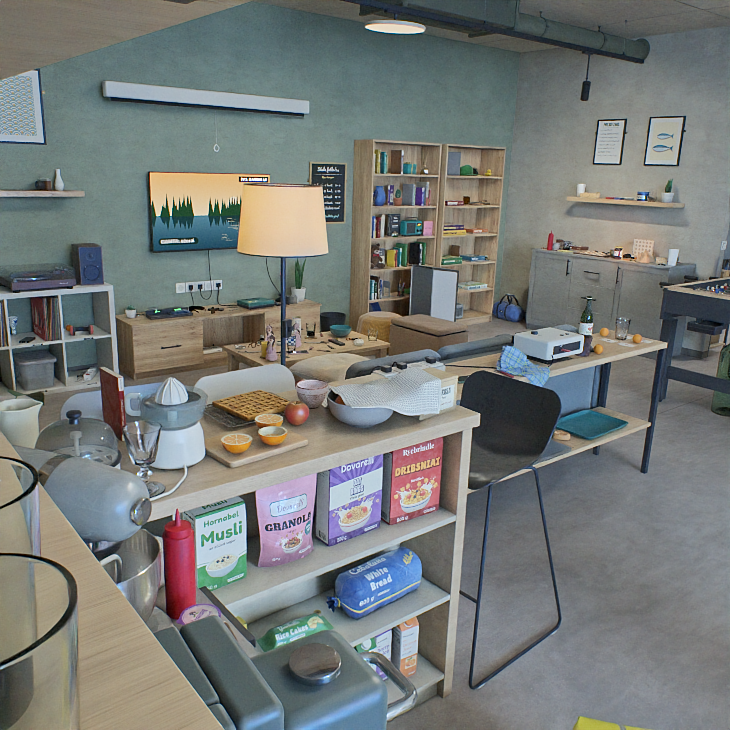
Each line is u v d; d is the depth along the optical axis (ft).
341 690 1.882
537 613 9.184
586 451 14.590
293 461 5.635
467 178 25.760
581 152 24.629
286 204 8.926
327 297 23.131
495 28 16.762
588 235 24.888
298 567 6.043
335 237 22.767
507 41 23.877
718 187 21.146
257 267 21.225
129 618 1.320
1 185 16.443
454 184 25.422
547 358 11.009
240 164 20.093
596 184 24.349
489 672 8.076
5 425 5.245
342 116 21.857
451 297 23.379
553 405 8.117
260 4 19.353
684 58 21.384
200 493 5.089
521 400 8.489
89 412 7.584
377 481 6.585
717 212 21.275
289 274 21.997
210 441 5.846
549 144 25.616
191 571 4.128
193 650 1.836
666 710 7.590
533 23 18.850
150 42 17.778
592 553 10.679
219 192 19.619
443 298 23.060
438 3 16.091
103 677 1.168
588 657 8.381
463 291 25.465
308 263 22.347
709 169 21.277
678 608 9.390
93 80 17.154
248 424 6.398
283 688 1.882
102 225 18.092
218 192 19.600
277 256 9.020
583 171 24.675
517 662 8.256
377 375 8.030
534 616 9.120
